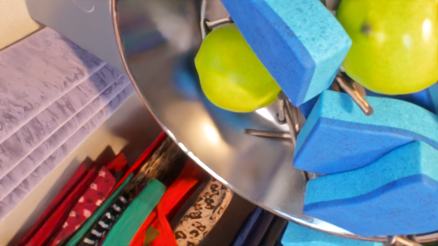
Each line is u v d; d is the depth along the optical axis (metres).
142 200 0.717
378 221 0.228
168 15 0.283
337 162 0.228
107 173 0.756
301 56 0.154
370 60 0.157
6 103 0.377
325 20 0.156
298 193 0.334
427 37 0.141
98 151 1.011
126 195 0.823
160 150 0.904
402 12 0.141
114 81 0.513
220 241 1.295
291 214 0.331
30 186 0.452
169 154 0.985
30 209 0.827
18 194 0.437
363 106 0.188
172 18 0.287
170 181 1.217
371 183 0.207
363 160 0.217
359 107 0.192
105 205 0.799
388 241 0.251
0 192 0.395
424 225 0.215
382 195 0.193
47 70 0.434
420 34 0.141
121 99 0.561
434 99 0.214
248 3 0.177
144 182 0.854
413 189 0.177
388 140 0.192
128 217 0.686
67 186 0.780
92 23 0.419
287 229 0.378
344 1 0.168
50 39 0.476
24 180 0.442
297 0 0.164
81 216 0.711
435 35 0.141
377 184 0.200
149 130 1.305
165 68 0.316
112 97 0.527
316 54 0.154
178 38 0.305
